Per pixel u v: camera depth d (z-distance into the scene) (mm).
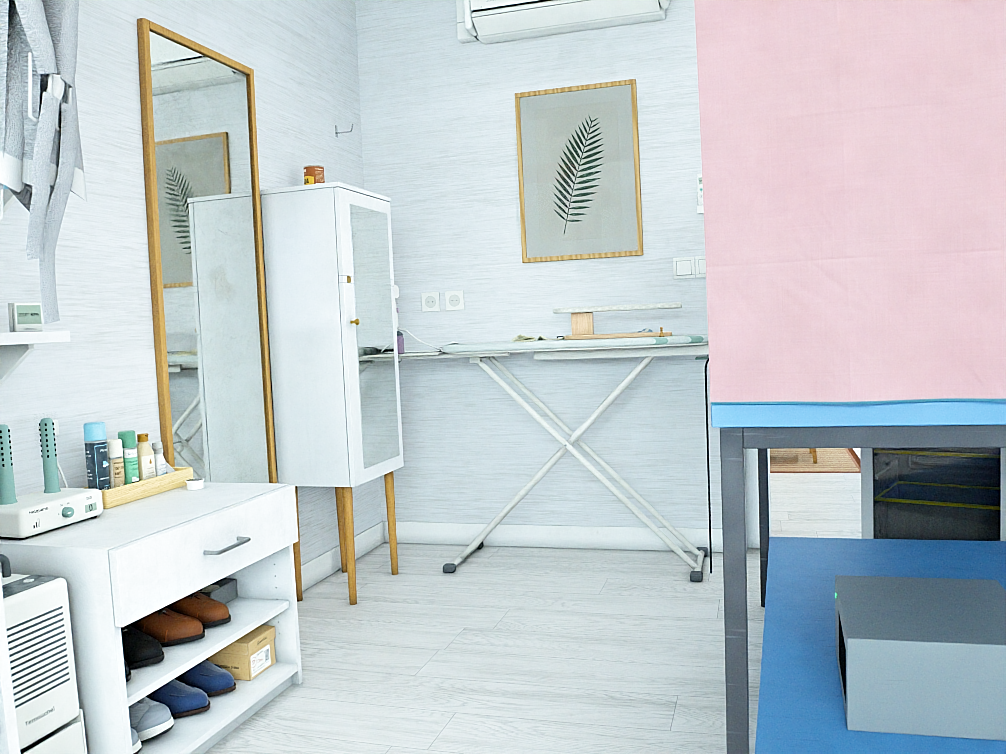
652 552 3453
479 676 2301
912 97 1035
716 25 1105
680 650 2413
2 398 1901
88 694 1667
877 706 1416
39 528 1754
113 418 2243
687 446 3427
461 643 2551
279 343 2946
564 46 3455
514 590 3043
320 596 3067
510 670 2332
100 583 1637
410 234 3700
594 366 3511
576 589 3021
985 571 2247
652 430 3462
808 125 1073
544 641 2537
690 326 3391
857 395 1069
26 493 1958
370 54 3696
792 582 2257
